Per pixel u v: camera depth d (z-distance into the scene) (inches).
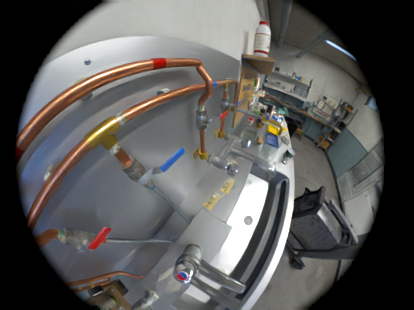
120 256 6.39
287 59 46.39
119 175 4.96
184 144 10.07
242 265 11.86
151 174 5.07
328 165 54.09
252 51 14.64
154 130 6.13
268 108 36.40
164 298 3.22
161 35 2.65
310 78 42.53
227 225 9.36
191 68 5.69
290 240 23.34
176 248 7.75
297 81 56.28
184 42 3.73
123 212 6.01
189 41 4.12
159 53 3.28
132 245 8.24
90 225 3.23
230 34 6.15
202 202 17.20
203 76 5.40
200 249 7.55
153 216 10.49
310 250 12.58
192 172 15.25
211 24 3.81
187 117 8.47
